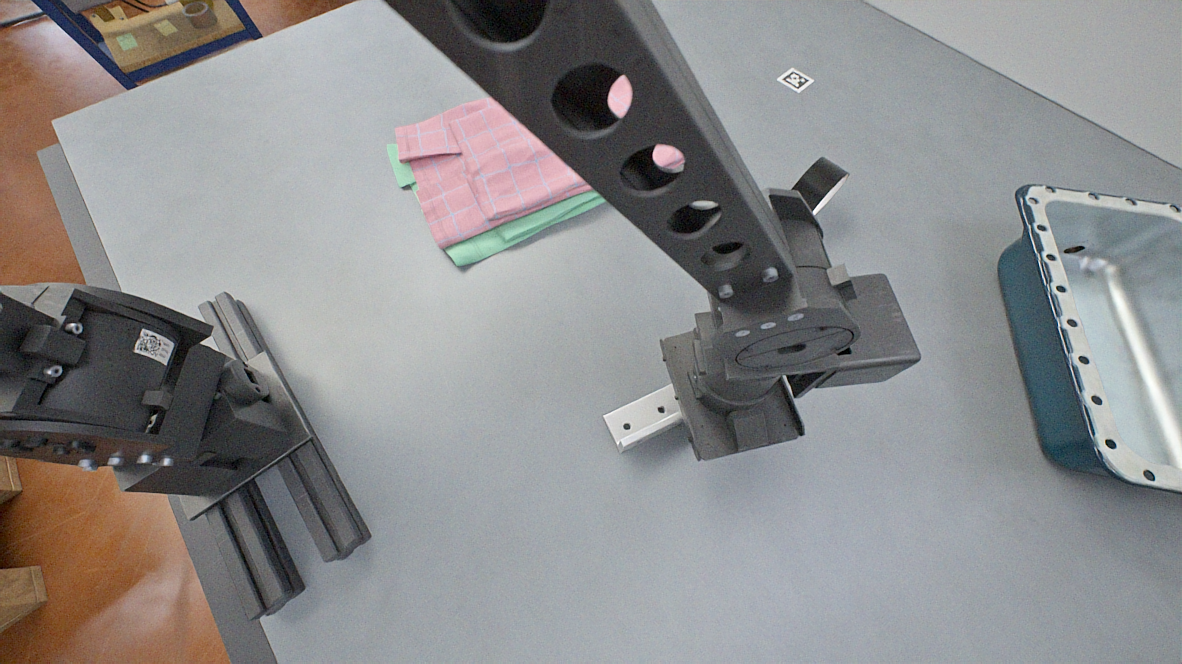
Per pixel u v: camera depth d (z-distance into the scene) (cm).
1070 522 39.0
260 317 47.2
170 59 168.5
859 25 71.5
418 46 68.1
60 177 56.1
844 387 44.3
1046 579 37.0
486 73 8.4
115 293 24.4
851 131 60.6
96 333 23.5
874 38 69.9
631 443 38.0
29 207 153.6
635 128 9.8
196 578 104.8
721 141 12.1
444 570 36.9
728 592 36.4
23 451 22.9
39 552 106.9
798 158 58.2
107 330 23.9
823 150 58.9
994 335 47.0
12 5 206.3
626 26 7.8
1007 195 55.7
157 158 57.3
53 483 113.9
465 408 43.0
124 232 52.0
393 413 42.8
